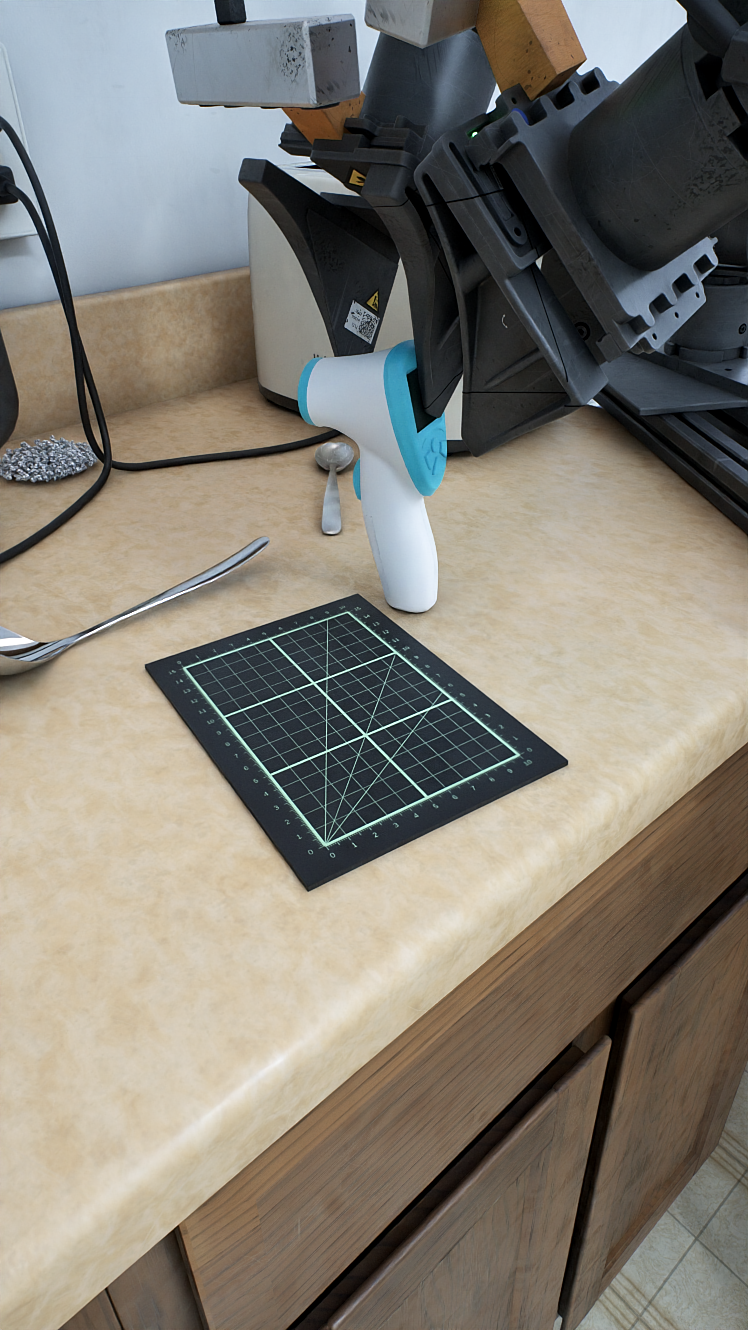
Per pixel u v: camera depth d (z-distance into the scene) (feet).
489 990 1.309
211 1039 0.939
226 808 1.229
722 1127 3.257
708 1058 2.697
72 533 1.981
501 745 1.309
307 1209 1.194
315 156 1.244
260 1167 1.077
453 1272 1.830
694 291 1.115
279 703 1.412
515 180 0.975
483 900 1.091
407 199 1.160
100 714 1.418
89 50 2.293
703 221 0.948
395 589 1.618
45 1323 0.813
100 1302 1.074
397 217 1.200
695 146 0.878
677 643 1.538
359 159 1.188
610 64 3.532
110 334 2.554
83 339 2.509
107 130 2.396
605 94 1.055
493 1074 1.460
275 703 1.413
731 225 2.146
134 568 1.833
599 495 2.066
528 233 1.022
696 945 2.034
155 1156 0.847
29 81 2.233
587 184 0.965
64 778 1.292
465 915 1.073
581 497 2.060
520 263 0.992
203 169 2.611
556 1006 1.532
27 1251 0.783
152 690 1.469
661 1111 2.555
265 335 2.550
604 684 1.444
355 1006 0.978
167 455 2.366
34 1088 0.901
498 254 0.991
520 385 1.150
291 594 1.723
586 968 1.556
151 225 2.576
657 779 1.287
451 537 1.908
